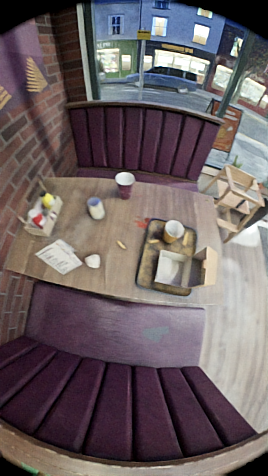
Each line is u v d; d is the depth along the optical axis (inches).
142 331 30.17
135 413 12.65
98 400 14.60
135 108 29.90
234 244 59.01
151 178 47.93
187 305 49.06
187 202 30.08
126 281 23.49
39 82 16.10
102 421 10.32
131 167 48.31
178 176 48.50
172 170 46.81
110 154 44.45
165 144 38.65
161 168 46.81
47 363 21.07
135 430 9.44
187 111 27.30
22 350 21.32
